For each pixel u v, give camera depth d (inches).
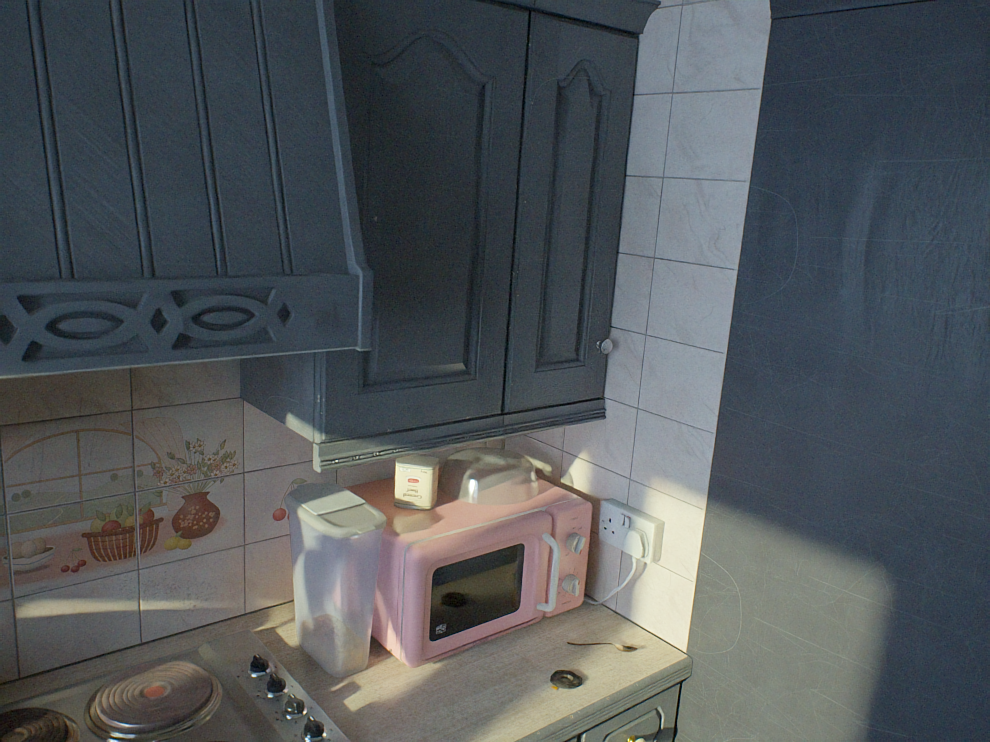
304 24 44.25
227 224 40.89
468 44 52.41
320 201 44.16
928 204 47.19
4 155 35.01
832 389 52.88
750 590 59.31
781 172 54.13
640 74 62.28
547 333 62.81
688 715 65.05
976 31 44.39
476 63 53.12
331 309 43.41
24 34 35.79
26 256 35.29
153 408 57.65
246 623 64.74
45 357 35.55
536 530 63.59
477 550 60.51
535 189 58.62
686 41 58.77
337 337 44.02
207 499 61.67
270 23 43.02
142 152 38.56
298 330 42.48
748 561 59.20
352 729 53.26
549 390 64.10
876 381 50.59
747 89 55.45
